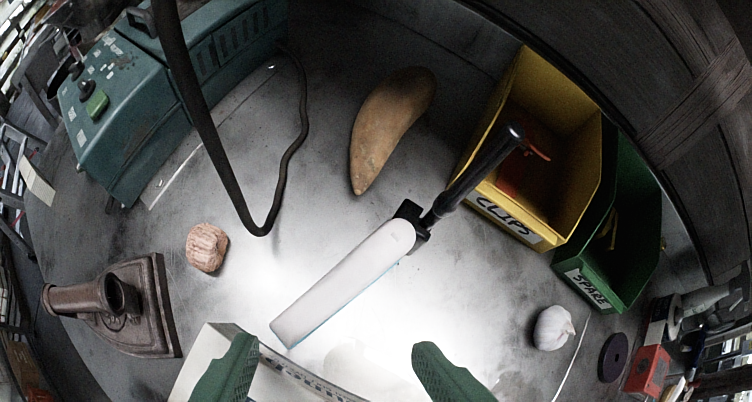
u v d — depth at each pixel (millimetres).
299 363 241
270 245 275
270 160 306
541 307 296
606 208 256
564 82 317
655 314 294
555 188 355
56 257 196
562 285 311
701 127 195
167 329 209
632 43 230
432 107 367
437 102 372
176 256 252
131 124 198
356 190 277
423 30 412
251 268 264
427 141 346
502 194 277
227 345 169
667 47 179
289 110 331
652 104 270
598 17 245
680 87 200
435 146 345
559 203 326
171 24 56
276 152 310
